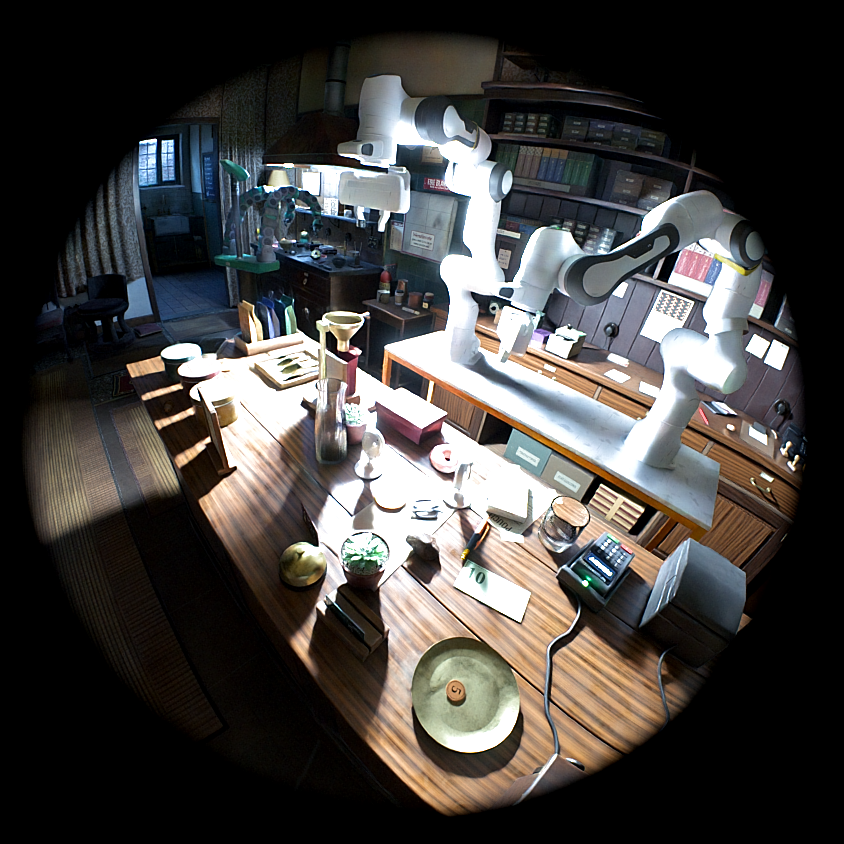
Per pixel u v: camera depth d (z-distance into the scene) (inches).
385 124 25.17
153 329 130.24
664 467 38.65
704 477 38.08
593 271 24.91
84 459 73.04
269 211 102.72
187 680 42.92
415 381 123.31
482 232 44.27
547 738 16.74
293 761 37.51
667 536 63.38
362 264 115.18
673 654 21.01
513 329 30.70
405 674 19.15
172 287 185.75
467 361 54.95
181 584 54.85
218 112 116.67
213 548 51.47
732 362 29.20
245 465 31.36
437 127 25.48
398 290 100.56
